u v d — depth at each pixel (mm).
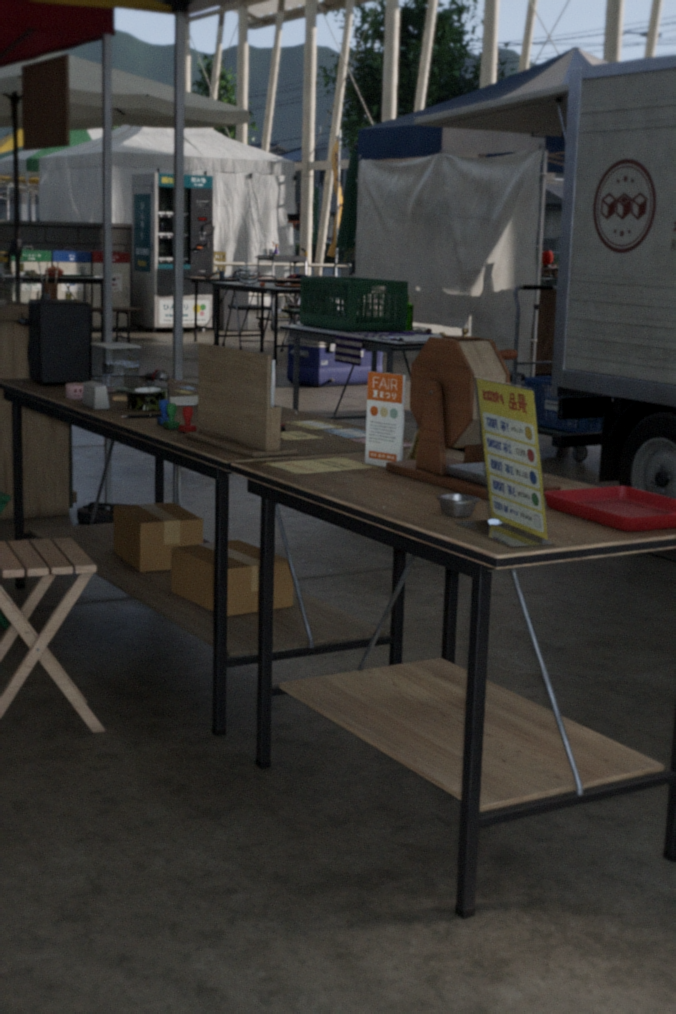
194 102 12403
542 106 6404
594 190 5841
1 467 5745
